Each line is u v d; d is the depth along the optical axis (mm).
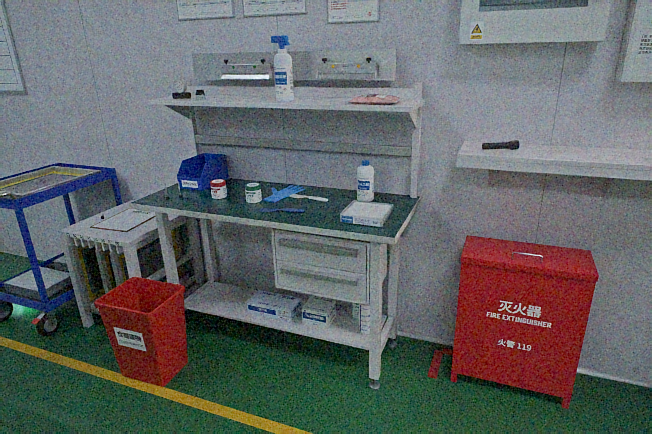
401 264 2137
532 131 1726
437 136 1867
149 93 2344
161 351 1891
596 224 1755
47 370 2078
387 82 1867
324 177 2130
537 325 1710
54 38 2456
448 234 1997
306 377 1990
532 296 1678
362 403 1838
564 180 1743
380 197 1960
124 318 1846
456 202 1933
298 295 2438
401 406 1818
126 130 2491
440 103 1817
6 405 1878
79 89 2516
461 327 1834
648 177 1428
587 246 1795
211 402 1864
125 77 2367
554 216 1803
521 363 1789
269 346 2202
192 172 2242
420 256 2085
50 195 2205
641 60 1448
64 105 2602
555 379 1759
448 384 1927
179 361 2029
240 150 2255
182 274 2608
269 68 1948
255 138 2146
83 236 2143
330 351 2154
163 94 2313
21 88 2679
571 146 1686
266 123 2147
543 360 1750
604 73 1576
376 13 1784
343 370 2027
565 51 1596
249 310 2145
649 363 1862
